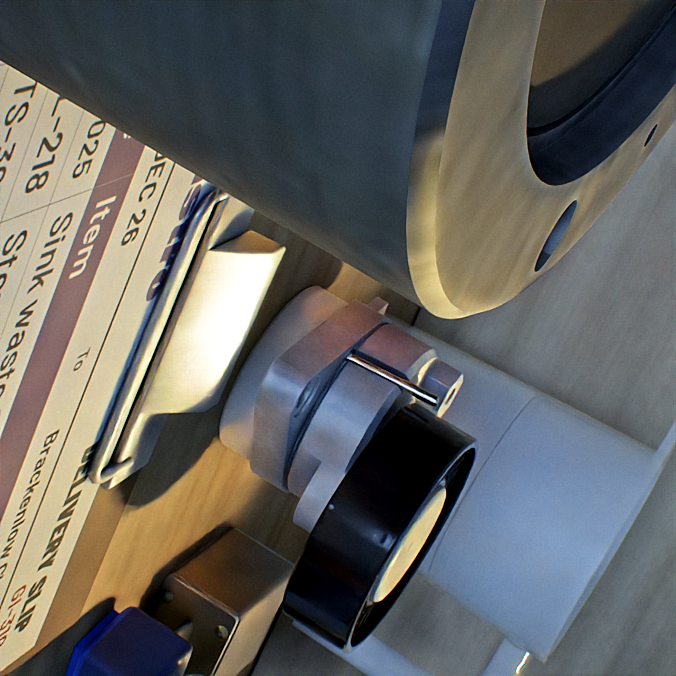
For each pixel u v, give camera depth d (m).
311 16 0.114
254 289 0.450
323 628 0.521
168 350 0.445
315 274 0.559
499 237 0.155
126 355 0.428
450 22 0.108
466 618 0.761
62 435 0.418
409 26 0.110
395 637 0.780
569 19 0.158
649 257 0.673
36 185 0.333
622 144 0.189
